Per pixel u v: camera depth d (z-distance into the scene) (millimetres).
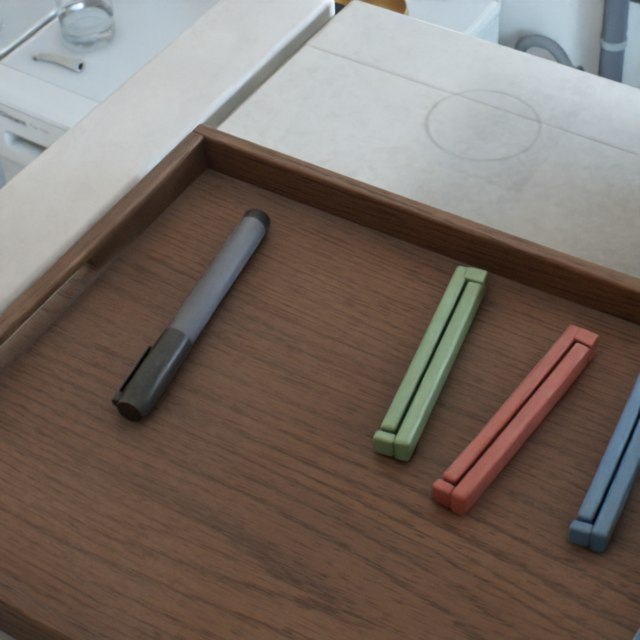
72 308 685
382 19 891
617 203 755
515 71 847
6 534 577
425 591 556
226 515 588
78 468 607
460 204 757
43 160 789
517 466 608
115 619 544
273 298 691
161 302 689
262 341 669
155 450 616
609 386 643
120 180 775
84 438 621
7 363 652
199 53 867
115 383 647
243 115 818
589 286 676
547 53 2517
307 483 602
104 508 590
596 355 659
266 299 691
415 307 686
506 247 690
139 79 847
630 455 594
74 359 659
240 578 562
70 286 693
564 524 582
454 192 764
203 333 673
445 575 563
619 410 631
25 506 589
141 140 802
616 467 594
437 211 708
